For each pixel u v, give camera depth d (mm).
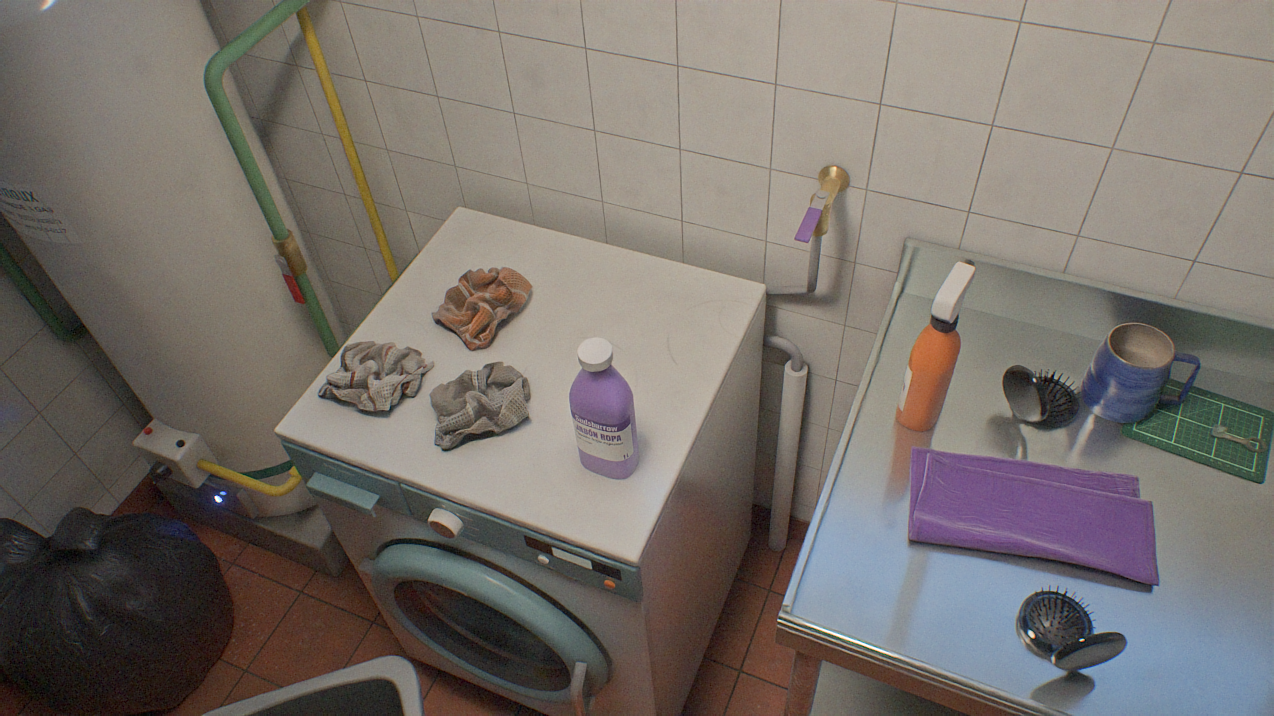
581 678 1488
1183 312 1322
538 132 1594
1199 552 1181
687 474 1393
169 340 1694
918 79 1247
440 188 1805
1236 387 1346
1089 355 1397
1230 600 1138
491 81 1553
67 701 1855
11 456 1955
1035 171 1276
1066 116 1202
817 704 1720
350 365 1467
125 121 1399
